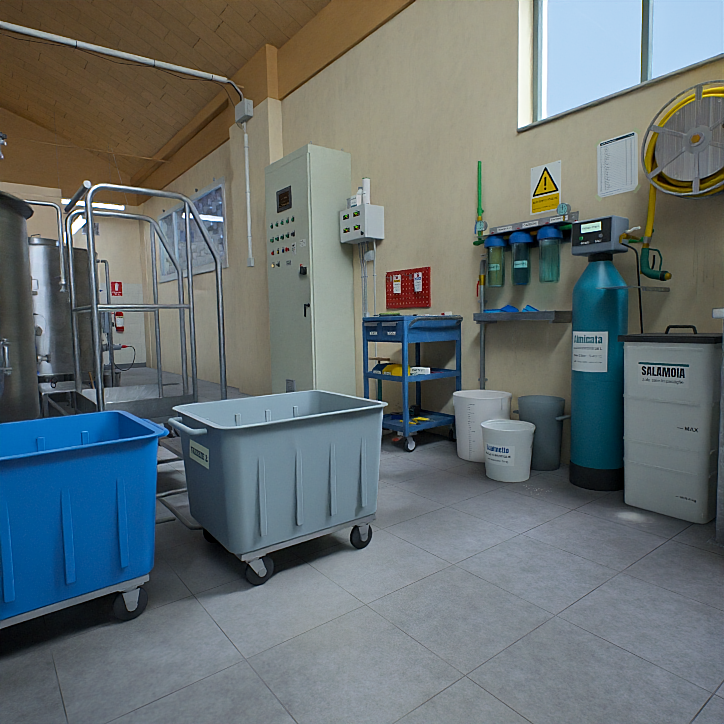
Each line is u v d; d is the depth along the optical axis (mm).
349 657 1316
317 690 1201
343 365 4527
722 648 1321
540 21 3128
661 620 1447
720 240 2309
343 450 1809
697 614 1472
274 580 1715
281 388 4829
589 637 1377
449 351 3680
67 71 7027
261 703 1163
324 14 4595
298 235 4404
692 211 2391
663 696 1159
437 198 3680
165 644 1385
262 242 5579
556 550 1891
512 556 1851
